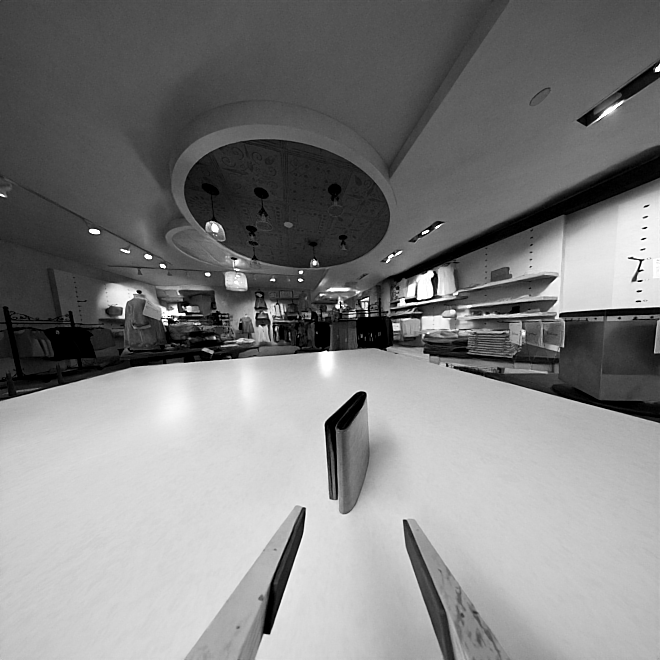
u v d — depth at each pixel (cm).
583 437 22.2
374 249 311.2
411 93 111.6
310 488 16.5
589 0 75.3
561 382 54.2
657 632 8.4
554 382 54.4
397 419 27.8
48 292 310.2
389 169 164.5
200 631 8.9
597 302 207.6
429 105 117.1
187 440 24.3
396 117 124.4
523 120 120.0
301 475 18.0
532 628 8.7
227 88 106.5
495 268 299.7
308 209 201.4
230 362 78.9
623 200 186.9
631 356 36.5
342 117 123.3
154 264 384.4
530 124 122.6
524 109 113.7
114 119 120.1
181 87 105.4
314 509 14.6
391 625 8.9
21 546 12.7
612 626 8.6
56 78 99.9
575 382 45.1
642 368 36.5
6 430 28.4
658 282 169.1
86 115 117.4
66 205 199.0
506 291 287.2
